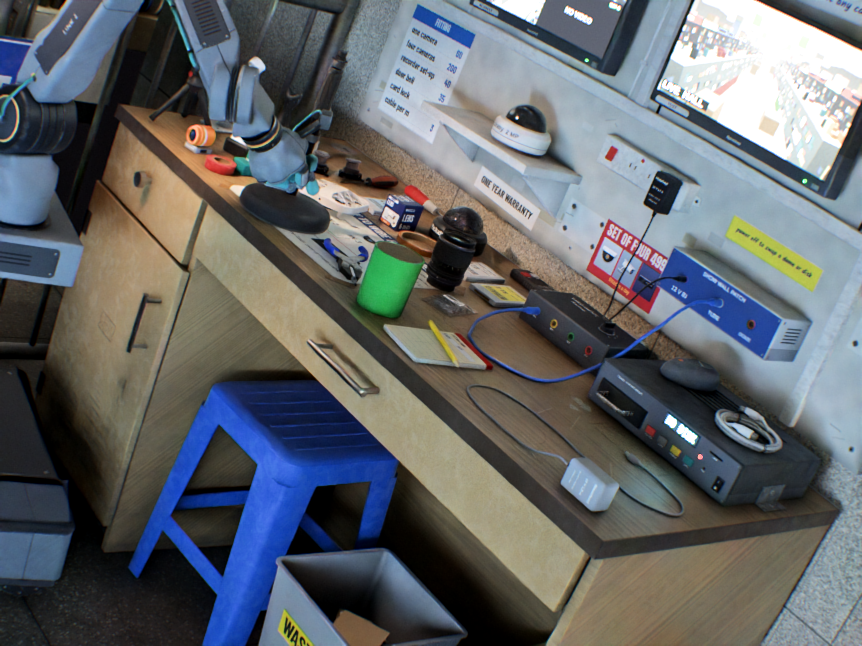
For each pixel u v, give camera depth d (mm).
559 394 1904
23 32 2422
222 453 2538
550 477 1624
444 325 1993
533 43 2435
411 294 2068
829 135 1859
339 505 2775
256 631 2443
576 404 1892
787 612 1979
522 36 2458
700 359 2117
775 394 2001
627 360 1938
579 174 2337
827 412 1925
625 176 2216
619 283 2256
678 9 2151
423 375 1778
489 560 2425
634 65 2244
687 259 2036
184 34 1776
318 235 2167
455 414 1712
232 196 2194
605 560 1539
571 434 1779
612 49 2197
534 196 2420
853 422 1889
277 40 3119
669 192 2108
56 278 2098
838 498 1921
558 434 1762
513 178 2464
